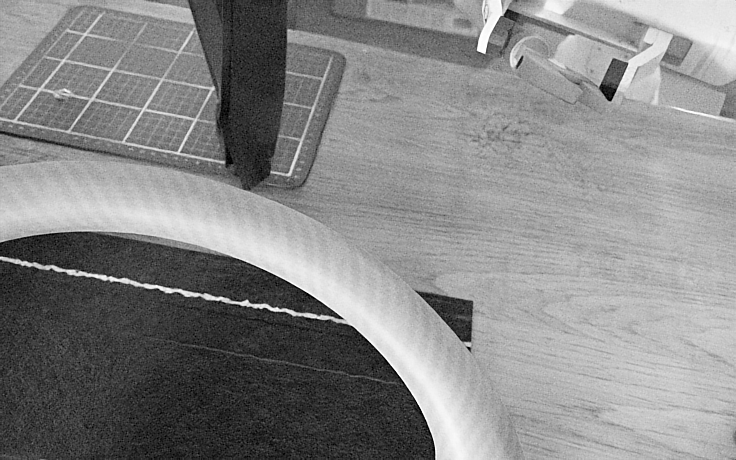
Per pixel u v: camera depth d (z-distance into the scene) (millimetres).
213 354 521
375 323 284
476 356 547
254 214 279
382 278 287
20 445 462
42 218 271
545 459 495
